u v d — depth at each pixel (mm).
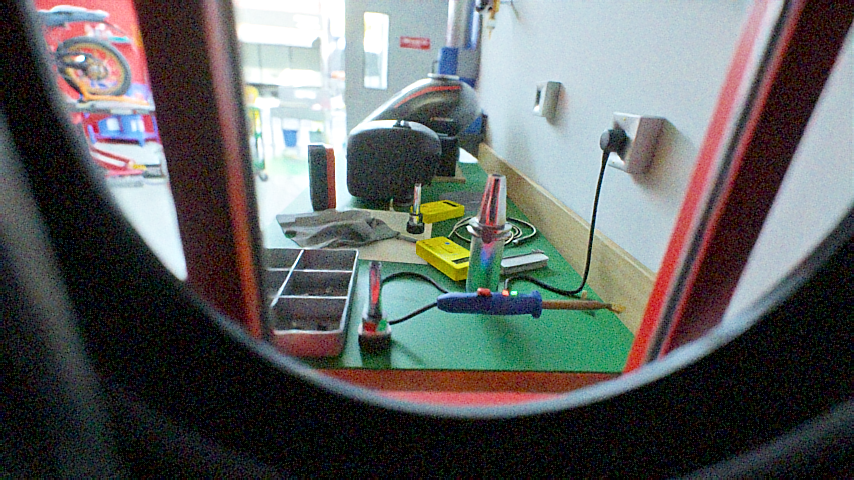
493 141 1574
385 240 792
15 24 155
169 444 161
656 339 292
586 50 784
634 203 599
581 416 295
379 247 756
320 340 436
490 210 528
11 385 137
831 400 245
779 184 255
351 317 527
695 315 294
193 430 239
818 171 335
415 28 3631
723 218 262
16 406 137
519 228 927
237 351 235
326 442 276
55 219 205
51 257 208
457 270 636
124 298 227
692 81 488
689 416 282
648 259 560
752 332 265
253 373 259
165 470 160
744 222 264
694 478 201
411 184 996
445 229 883
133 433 153
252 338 234
